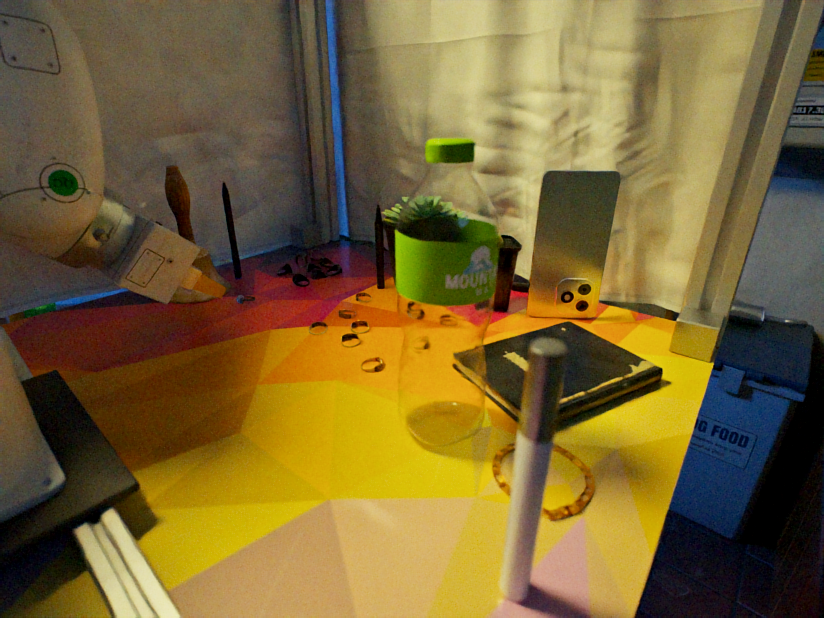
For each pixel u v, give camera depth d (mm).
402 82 640
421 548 242
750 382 990
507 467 297
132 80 549
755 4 392
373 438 323
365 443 318
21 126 292
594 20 476
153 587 203
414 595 219
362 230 800
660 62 454
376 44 647
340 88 722
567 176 445
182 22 580
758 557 1089
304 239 750
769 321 1157
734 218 411
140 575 208
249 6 633
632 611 212
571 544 244
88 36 503
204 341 458
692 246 488
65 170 312
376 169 730
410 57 623
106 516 238
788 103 358
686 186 479
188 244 417
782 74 355
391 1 610
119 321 502
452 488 281
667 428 332
